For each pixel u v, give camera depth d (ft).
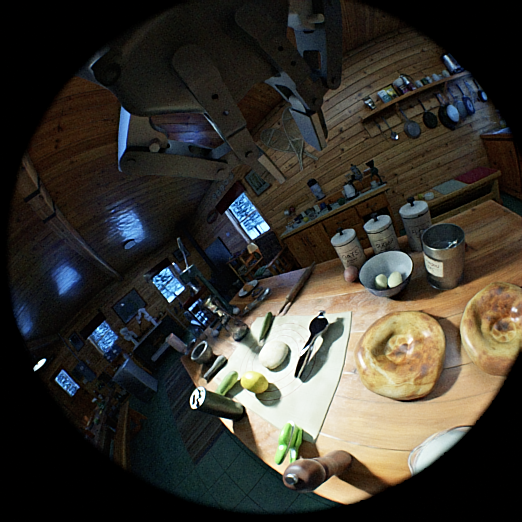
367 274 1.487
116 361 6.468
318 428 0.526
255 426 0.709
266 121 5.964
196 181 8.152
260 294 2.996
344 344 1.093
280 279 3.221
